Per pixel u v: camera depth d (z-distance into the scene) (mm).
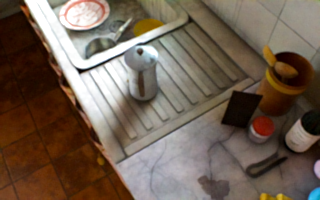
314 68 789
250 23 937
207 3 1097
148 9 1300
